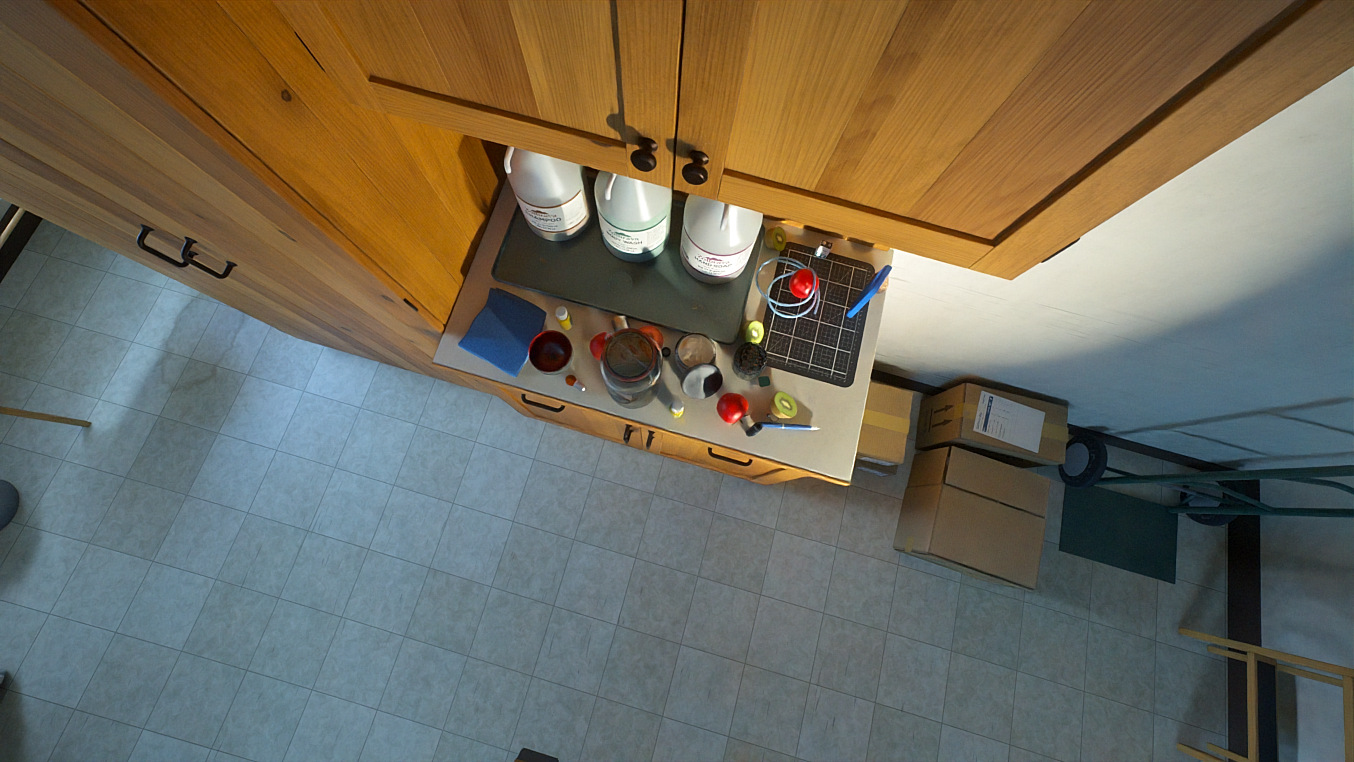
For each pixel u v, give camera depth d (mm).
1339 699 1595
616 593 1889
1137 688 1860
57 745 1740
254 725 1764
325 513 1927
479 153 1106
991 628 1893
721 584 1905
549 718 1789
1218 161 809
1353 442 1525
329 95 686
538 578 1894
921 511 1823
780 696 1823
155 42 485
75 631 1818
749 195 664
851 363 1170
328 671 1806
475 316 1176
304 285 1094
